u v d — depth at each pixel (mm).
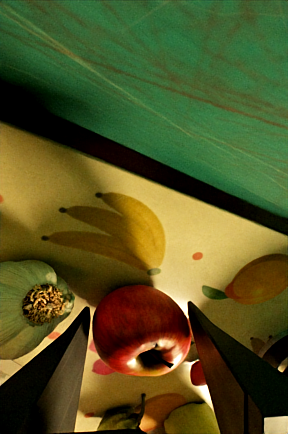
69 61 61
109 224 146
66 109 111
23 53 66
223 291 197
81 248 147
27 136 116
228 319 213
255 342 238
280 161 75
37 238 137
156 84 56
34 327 102
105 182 135
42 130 227
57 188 129
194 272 180
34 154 120
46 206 131
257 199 159
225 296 200
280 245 194
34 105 129
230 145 77
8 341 97
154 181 144
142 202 146
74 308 162
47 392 81
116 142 146
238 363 86
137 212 148
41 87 92
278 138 60
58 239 140
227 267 187
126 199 142
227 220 169
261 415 66
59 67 67
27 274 110
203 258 177
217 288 193
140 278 168
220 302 201
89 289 160
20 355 102
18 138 115
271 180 100
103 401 209
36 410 73
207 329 110
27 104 133
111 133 126
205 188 201
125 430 63
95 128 129
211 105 56
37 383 81
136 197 144
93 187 134
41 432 75
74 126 146
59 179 128
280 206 153
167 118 74
